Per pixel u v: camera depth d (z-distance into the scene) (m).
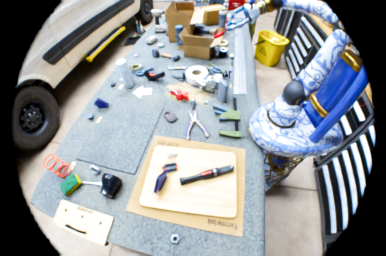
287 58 2.507
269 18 3.991
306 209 1.317
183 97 1.030
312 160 1.594
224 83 0.918
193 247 0.578
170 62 1.321
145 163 0.789
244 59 1.310
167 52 1.423
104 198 0.695
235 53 1.371
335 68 0.619
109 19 2.472
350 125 1.082
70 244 1.189
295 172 1.530
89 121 0.972
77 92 2.398
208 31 1.619
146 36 1.656
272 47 2.320
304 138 0.744
